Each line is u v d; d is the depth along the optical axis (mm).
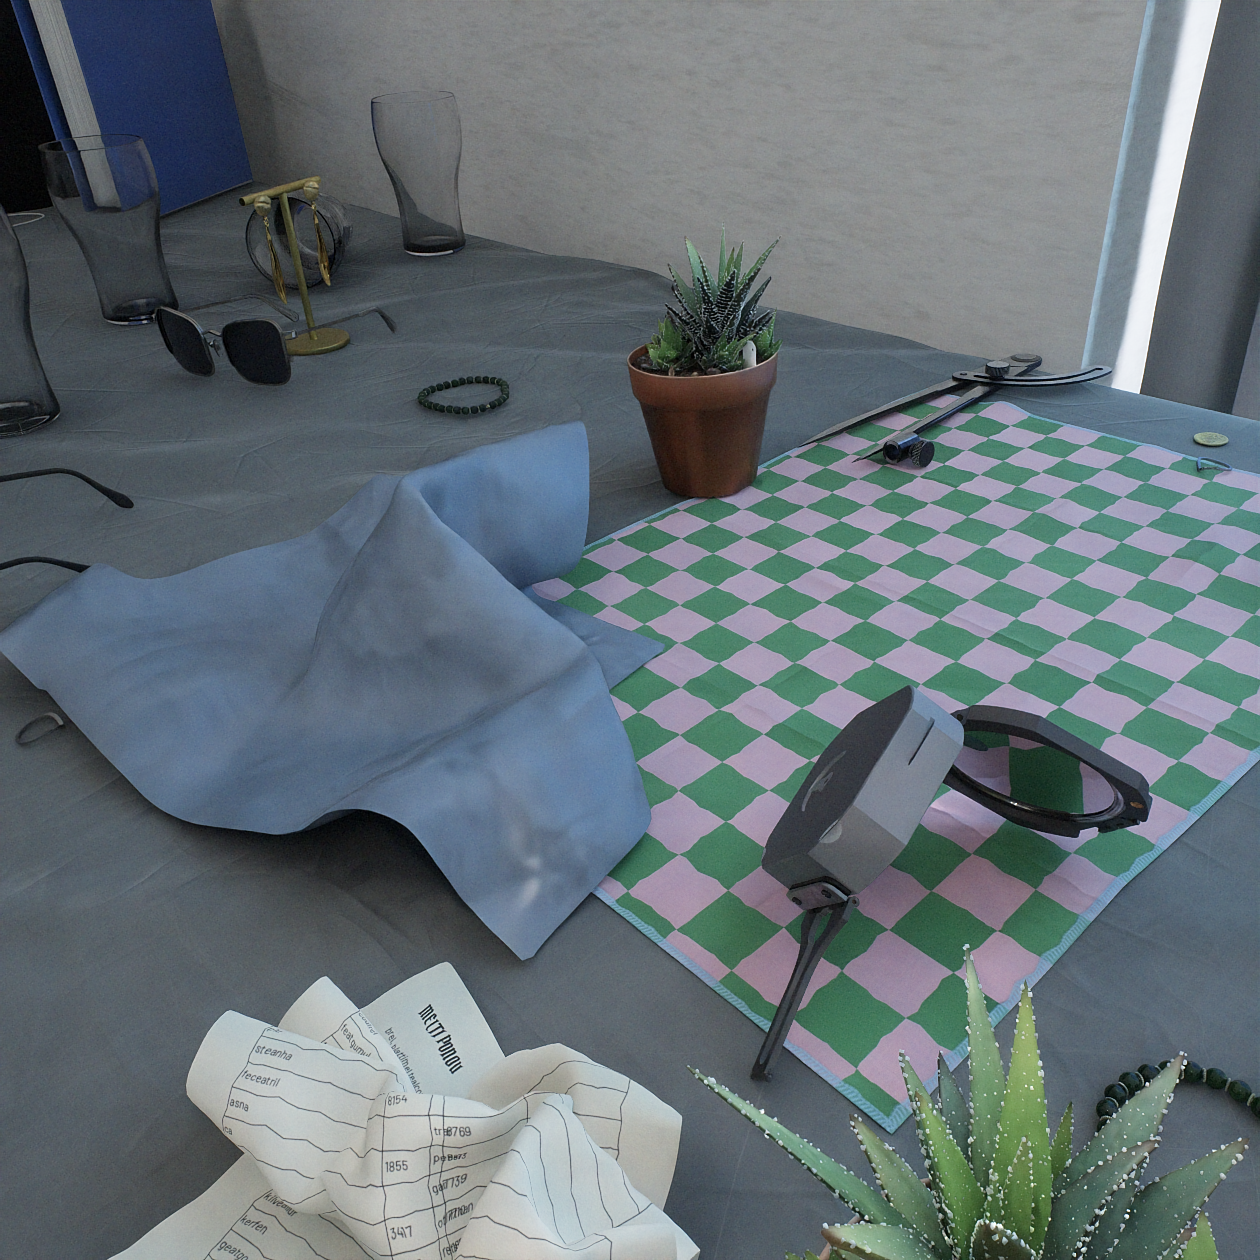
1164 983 365
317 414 839
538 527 546
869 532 633
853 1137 325
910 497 667
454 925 401
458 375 893
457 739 419
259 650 546
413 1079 346
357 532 611
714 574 602
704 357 630
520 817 398
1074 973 370
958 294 946
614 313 1001
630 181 1181
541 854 399
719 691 511
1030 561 596
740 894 405
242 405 861
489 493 529
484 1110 286
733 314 629
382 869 425
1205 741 464
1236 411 893
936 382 825
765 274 1094
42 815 466
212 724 497
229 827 432
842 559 608
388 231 1330
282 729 501
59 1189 326
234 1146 334
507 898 390
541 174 1283
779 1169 318
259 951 396
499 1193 251
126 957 398
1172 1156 316
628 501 684
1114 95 795
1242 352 851
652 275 1108
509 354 921
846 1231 166
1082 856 412
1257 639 524
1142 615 545
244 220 1418
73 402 884
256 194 888
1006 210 886
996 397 794
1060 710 486
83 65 1294
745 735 483
